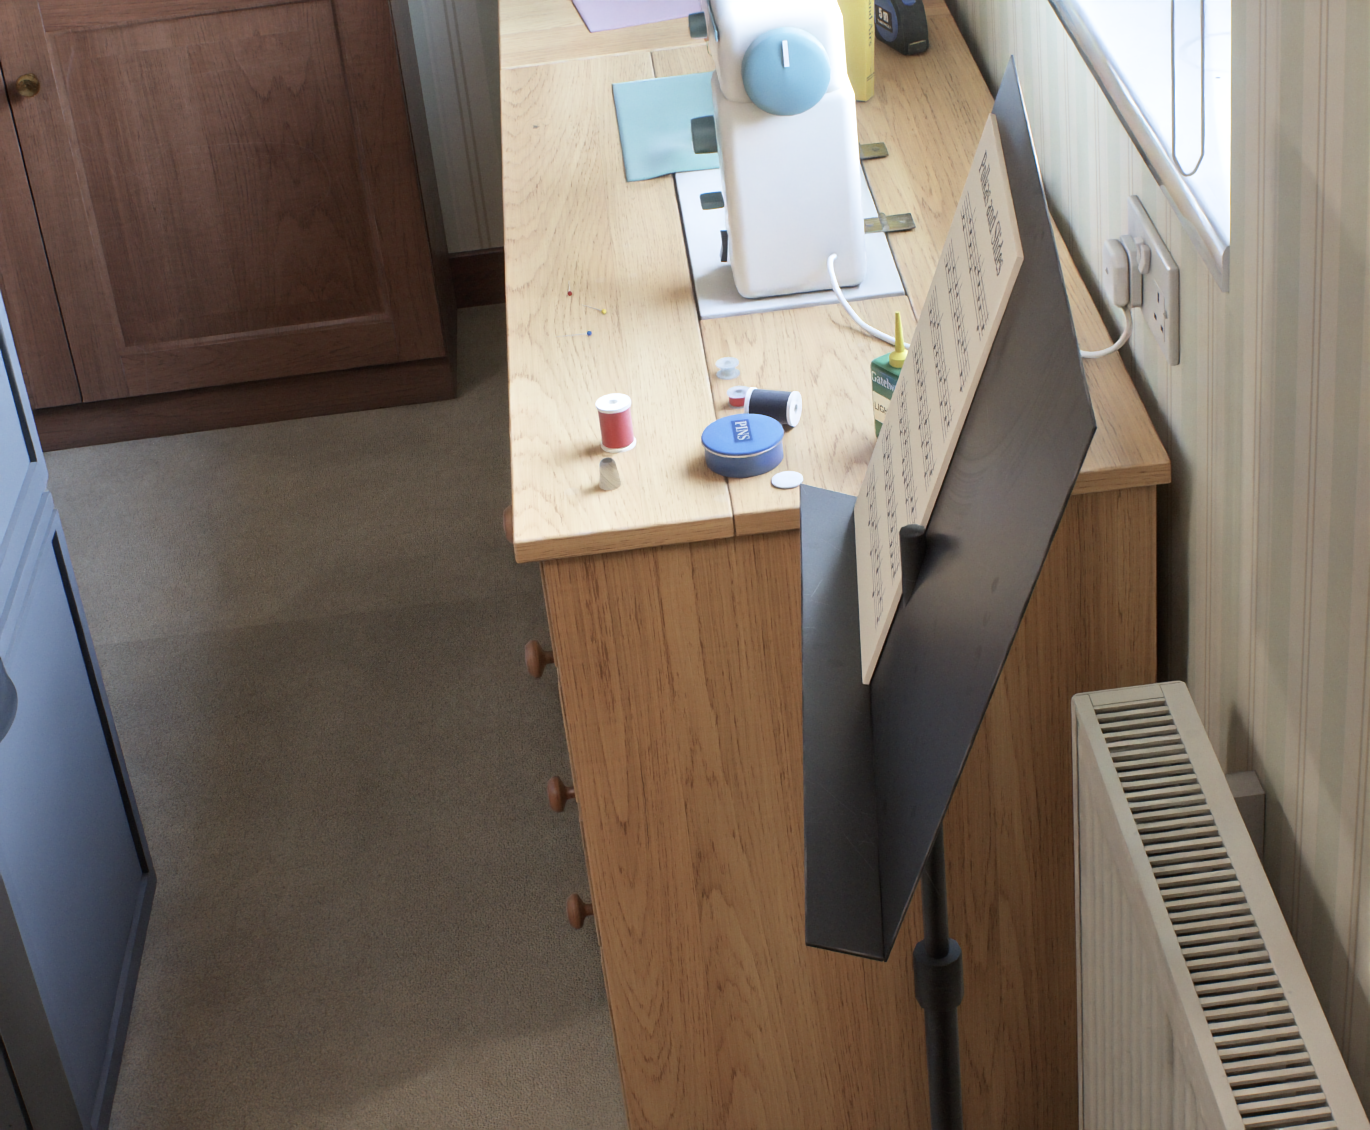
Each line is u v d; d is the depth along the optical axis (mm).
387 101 3548
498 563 3426
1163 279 1974
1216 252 1802
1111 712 1931
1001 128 1541
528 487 2051
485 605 3339
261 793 3034
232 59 3498
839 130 2203
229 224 3629
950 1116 1712
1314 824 1745
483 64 3902
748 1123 2344
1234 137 1724
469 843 2912
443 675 3210
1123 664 2100
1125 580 2056
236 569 3482
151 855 2951
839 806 1440
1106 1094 2022
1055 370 1261
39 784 2461
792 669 2077
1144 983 1784
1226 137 1938
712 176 2539
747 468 2024
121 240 3630
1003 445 1339
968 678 1296
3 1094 2412
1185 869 1755
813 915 1353
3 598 2379
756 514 1985
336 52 3512
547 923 2777
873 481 1675
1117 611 2071
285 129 3559
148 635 3360
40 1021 2368
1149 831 1848
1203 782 1833
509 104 2771
